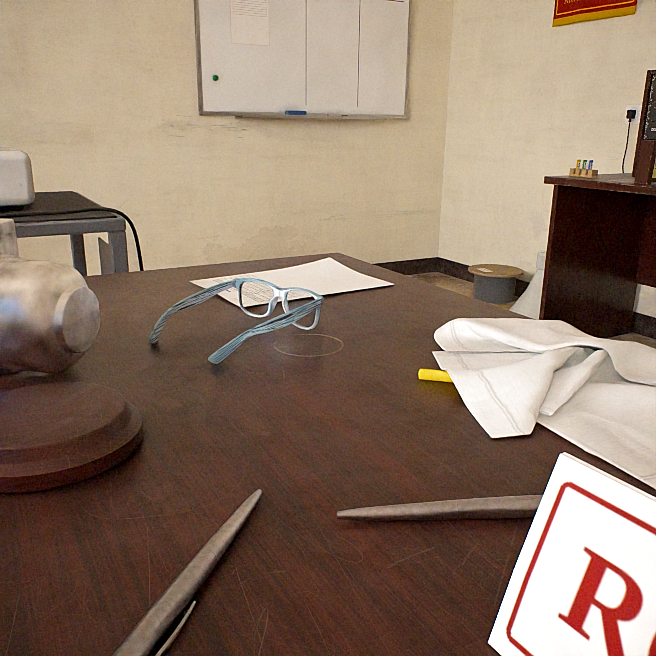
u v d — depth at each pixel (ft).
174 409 1.483
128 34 10.192
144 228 11.113
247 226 12.016
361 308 2.317
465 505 1.068
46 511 1.090
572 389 1.502
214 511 1.095
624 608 0.691
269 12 11.106
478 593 0.910
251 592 0.907
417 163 13.468
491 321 2.013
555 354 1.619
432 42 12.876
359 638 0.828
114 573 0.942
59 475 1.138
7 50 9.474
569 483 0.774
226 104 11.169
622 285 9.867
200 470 1.224
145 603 0.884
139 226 11.064
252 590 0.911
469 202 13.262
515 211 12.195
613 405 1.493
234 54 11.009
